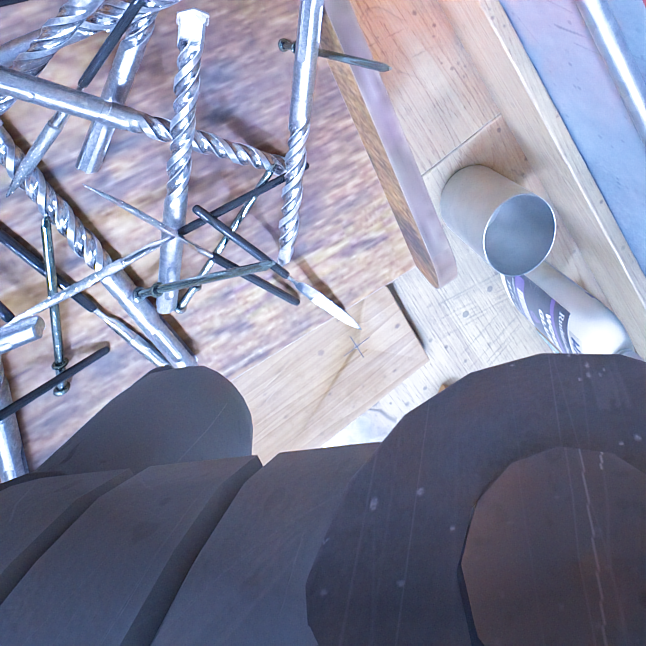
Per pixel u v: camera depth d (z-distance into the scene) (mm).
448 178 566
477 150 576
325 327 509
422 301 568
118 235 256
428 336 575
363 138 289
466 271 586
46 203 235
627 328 668
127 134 253
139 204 258
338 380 519
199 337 275
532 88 488
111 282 247
